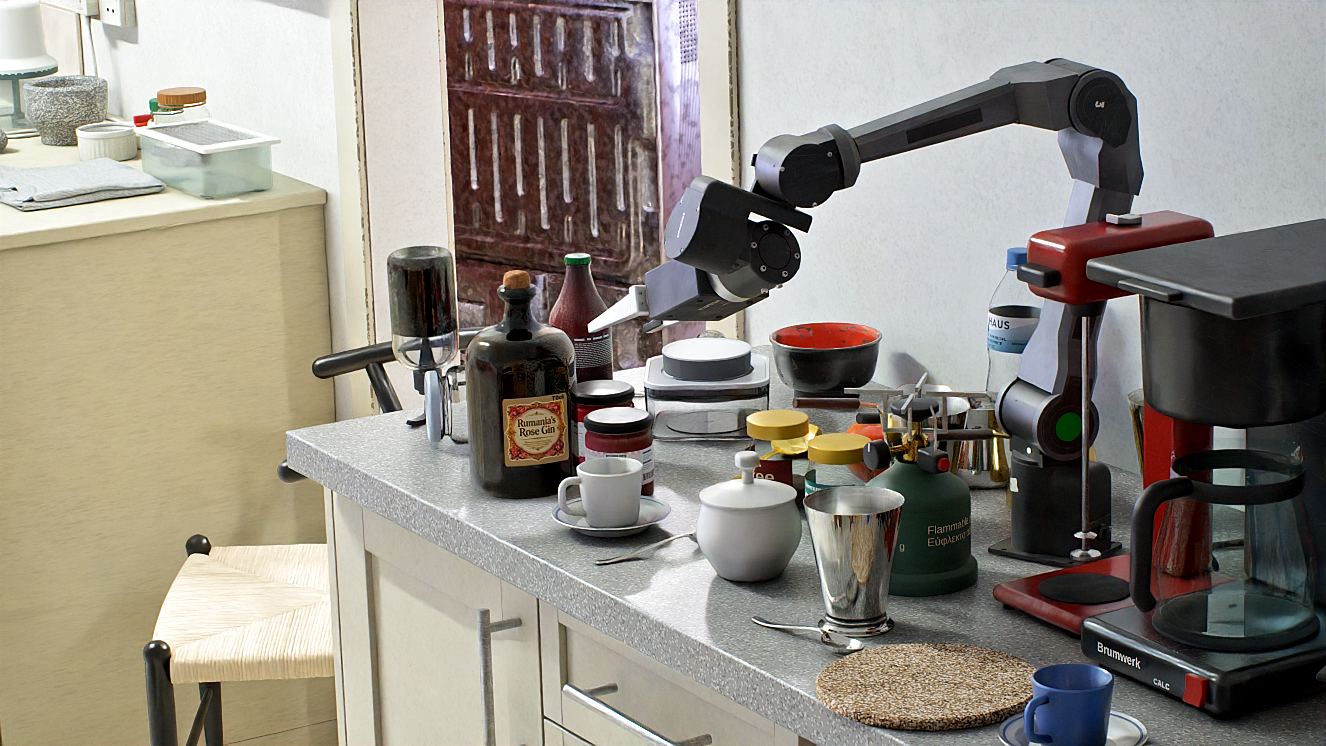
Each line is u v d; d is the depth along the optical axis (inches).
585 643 118.73
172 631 166.08
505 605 123.10
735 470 126.83
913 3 132.74
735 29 144.38
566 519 119.55
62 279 177.28
